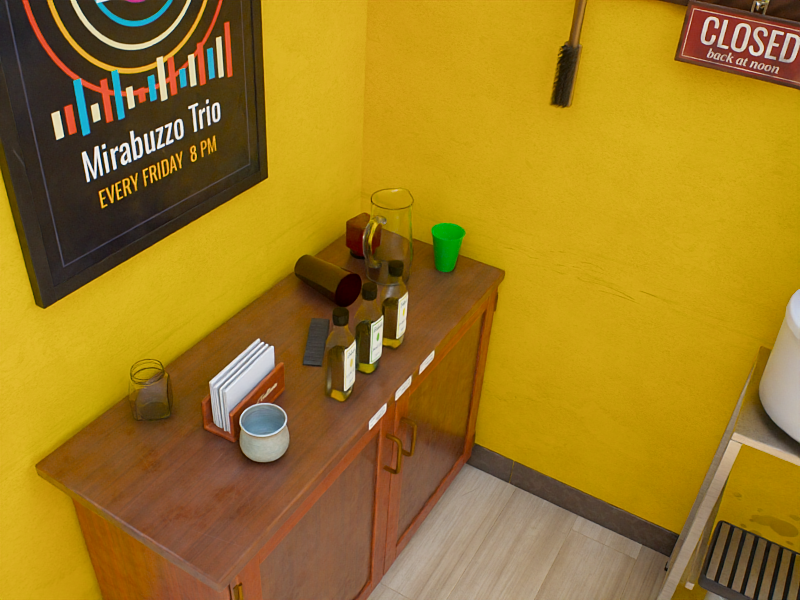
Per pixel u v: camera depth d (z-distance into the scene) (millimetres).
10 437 1314
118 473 1346
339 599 1765
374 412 1510
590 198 1768
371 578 1905
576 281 1896
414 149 1956
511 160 1827
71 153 1201
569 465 2206
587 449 2141
